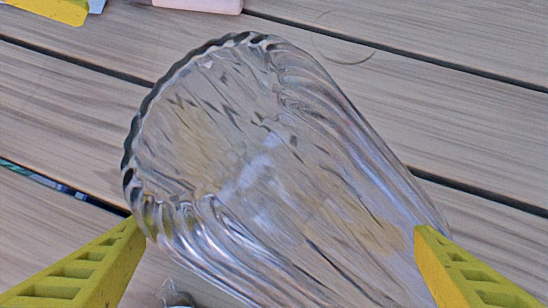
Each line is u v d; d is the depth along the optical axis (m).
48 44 0.444
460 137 0.362
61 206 0.354
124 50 0.433
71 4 0.142
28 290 0.099
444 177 0.348
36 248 0.337
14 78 0.425
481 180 0.341
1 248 0.338
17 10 0.472
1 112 0.405
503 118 0.368
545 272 0.306
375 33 0.424
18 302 0.093
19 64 0.433
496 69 0.393
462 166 0.348
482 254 0.313
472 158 0.351
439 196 0.337
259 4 0.453
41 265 0.330
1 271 0.329
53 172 0.370
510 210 0.327
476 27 0.420
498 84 0.385
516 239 0.317
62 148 0.381
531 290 0.300
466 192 0.354
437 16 0.430
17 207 0.355
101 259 0.115
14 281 0.324
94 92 0.410
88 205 0.353
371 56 0.410
